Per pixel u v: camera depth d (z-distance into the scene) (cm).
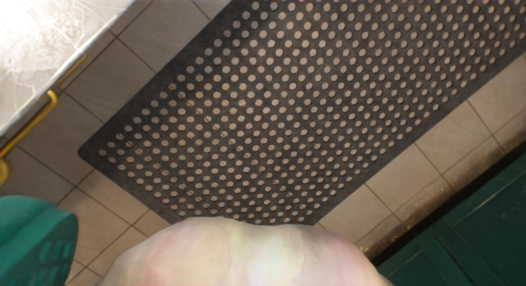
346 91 137.4
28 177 131.9
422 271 141.5
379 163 149.3
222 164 140.6
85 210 139.3
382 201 157.2
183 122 132.0
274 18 124.0
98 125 129.0
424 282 138.6
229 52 126.5
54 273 6.9
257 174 143.3
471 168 157.3
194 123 132.6
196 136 134.5
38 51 33.2
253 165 142.0
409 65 136.5
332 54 131.4
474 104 146.9
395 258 150.8
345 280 6.1
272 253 6.3
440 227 146.8
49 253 6.4
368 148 146.2
